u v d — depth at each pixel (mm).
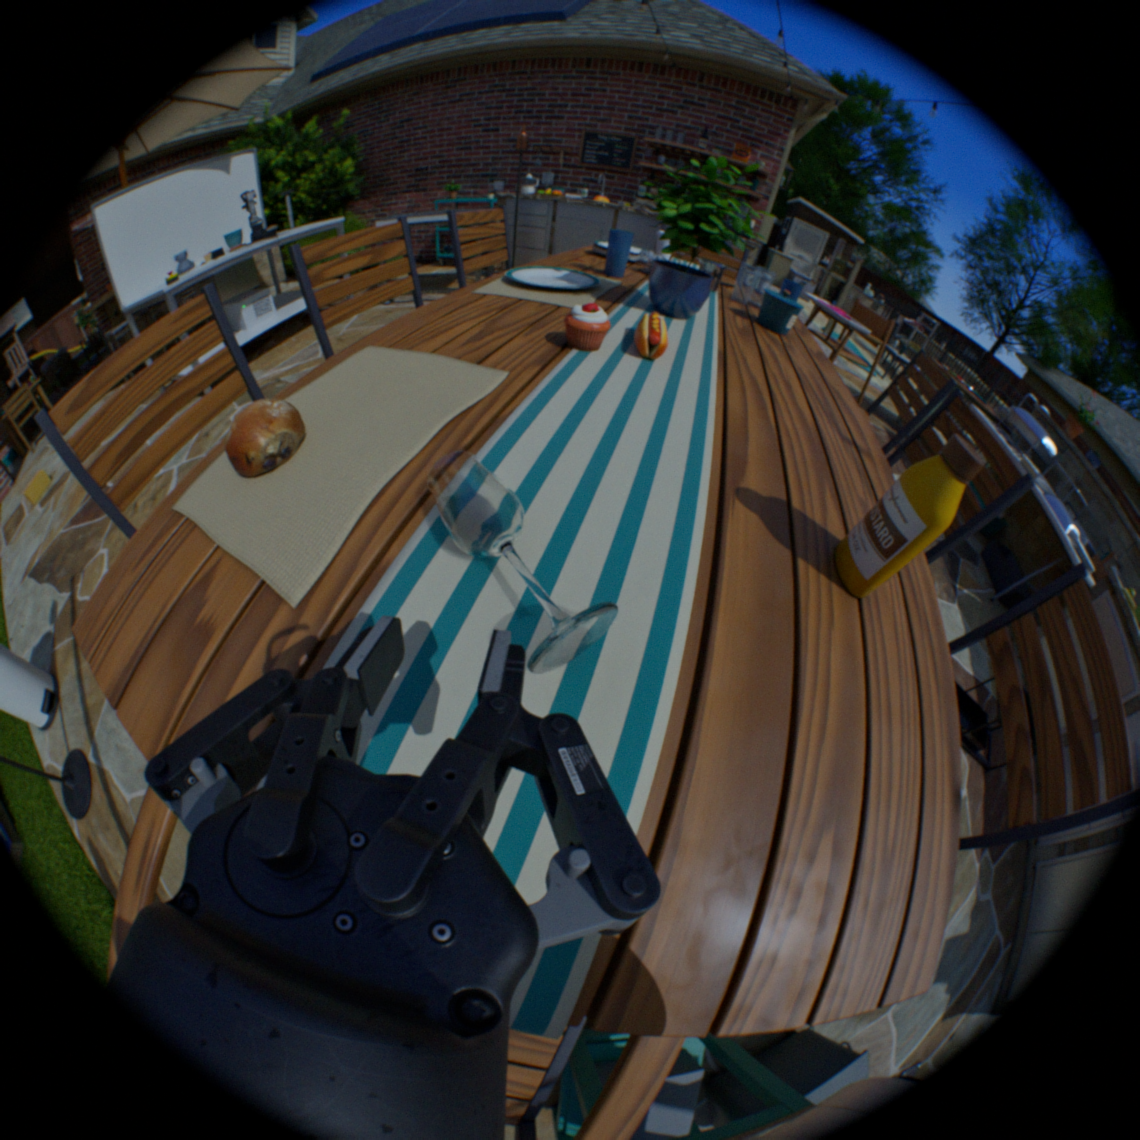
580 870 62
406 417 386
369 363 459
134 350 330
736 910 164
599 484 355
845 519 391
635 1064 126
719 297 984
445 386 429
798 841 190
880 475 476
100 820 405
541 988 126
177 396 476
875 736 237
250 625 232
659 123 1843
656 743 227
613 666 254
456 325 561
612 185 2574
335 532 287
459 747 81
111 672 173
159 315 1590
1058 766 206
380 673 123
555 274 820
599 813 74
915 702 256
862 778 216
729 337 708
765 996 121
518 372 469
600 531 321
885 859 174
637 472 372
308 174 2244
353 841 57
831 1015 98
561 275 820
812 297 1524
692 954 147
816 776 218
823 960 132
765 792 211
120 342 1905
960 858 639
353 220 3027
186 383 487
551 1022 110
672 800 211
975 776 833
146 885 124
